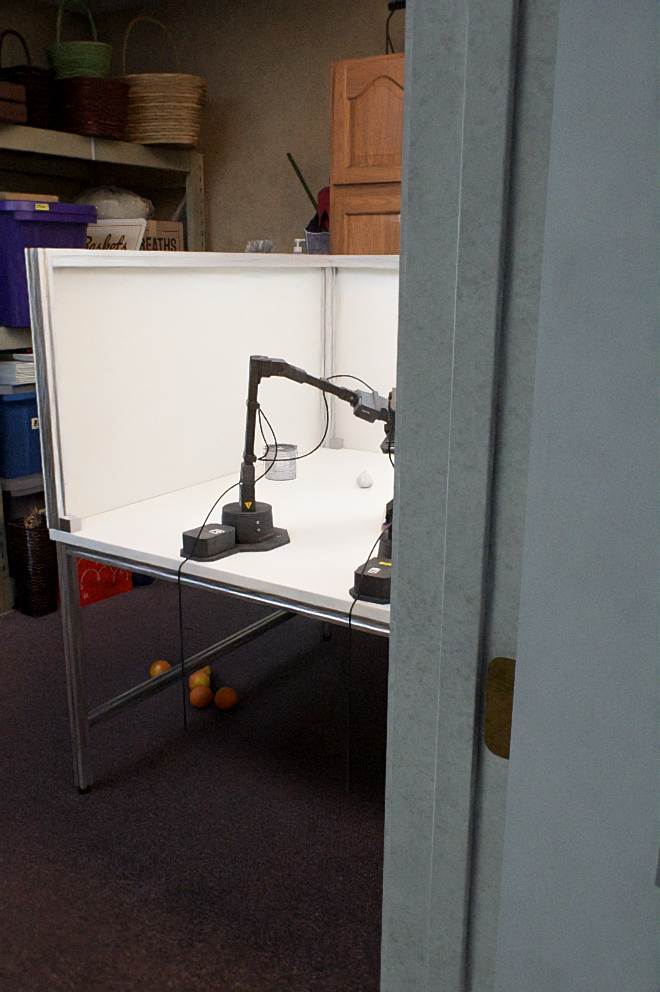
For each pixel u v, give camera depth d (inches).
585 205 21.58
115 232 154.39
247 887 82.20
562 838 25.66
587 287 21.95
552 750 25.27
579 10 20.75
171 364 100.32
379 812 93.58
